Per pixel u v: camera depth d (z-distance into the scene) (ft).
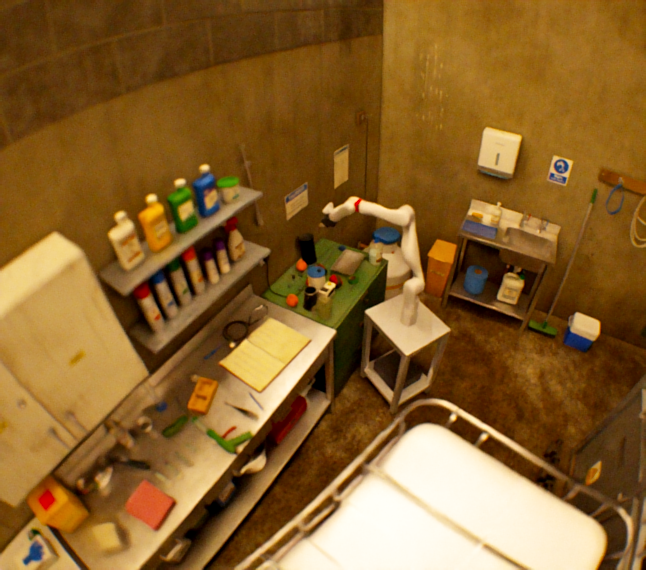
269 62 5.566
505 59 7.305
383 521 3.319
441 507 3.388
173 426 4.906
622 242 7.973
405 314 7.112
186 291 5.174
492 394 8.485
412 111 9.412
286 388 5.649
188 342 6.071
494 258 10.581
